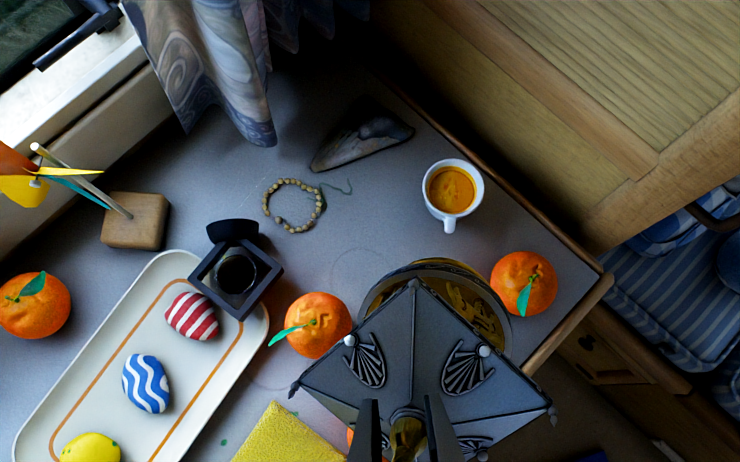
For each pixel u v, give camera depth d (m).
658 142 0.497
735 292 0.958
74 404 0.602
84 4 0.537
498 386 0.236
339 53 0.712
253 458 0.586
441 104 0.744
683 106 0.445
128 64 0.557
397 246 0.654
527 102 0.596
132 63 0.560
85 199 0.661
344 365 0.248
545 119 0.595
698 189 0.486
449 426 0.199
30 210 0.586
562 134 0.592
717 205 0.874
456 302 0.257
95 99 0.557
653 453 1.364
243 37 0.457
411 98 0.700
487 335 0.259
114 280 0.639
